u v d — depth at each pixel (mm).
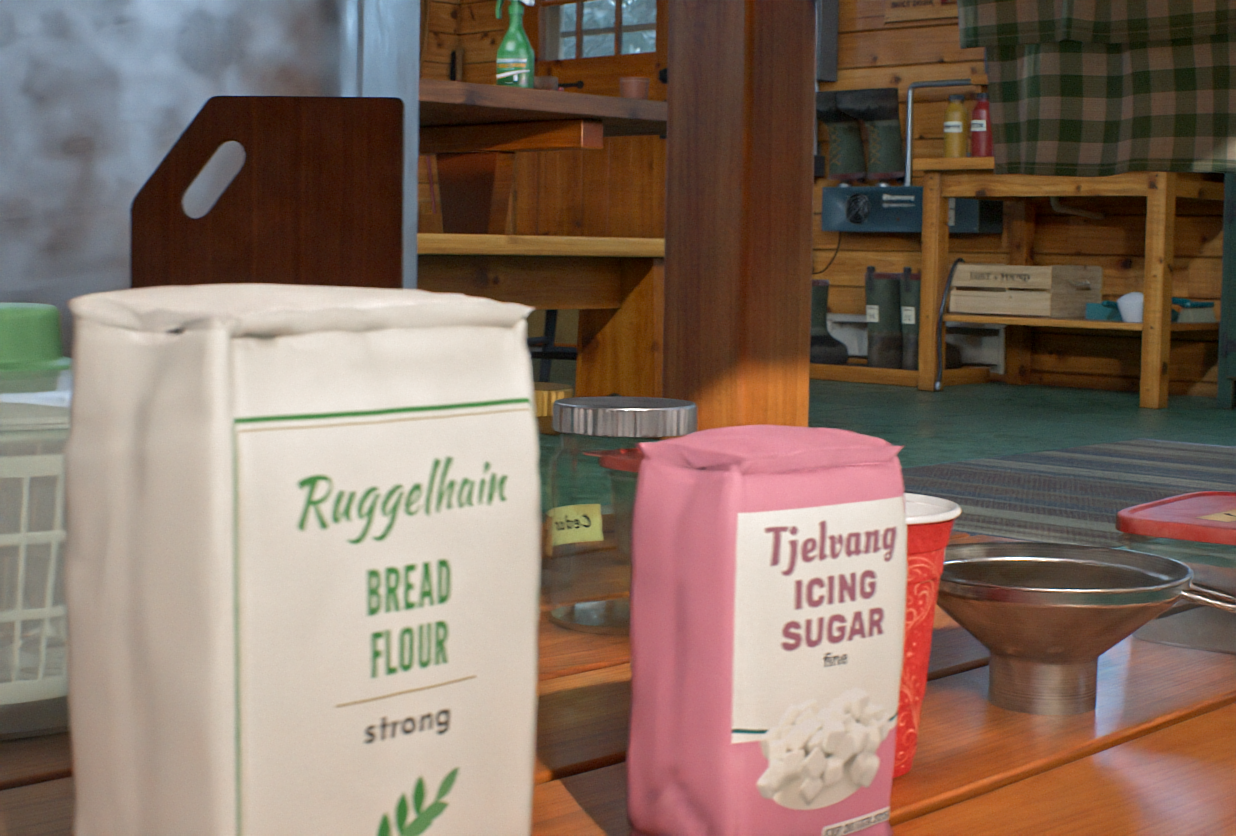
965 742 819
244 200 1143
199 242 1146
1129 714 872
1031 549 955
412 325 509
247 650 466
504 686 535
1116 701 898
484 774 532
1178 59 1382
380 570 495
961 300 5877
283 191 1142
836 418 4871
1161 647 1024
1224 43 1350
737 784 620
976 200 6240
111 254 1499
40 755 770
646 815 650
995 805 725
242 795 469
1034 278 5679
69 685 507
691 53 1516
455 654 517
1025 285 5704
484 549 523
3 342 818
